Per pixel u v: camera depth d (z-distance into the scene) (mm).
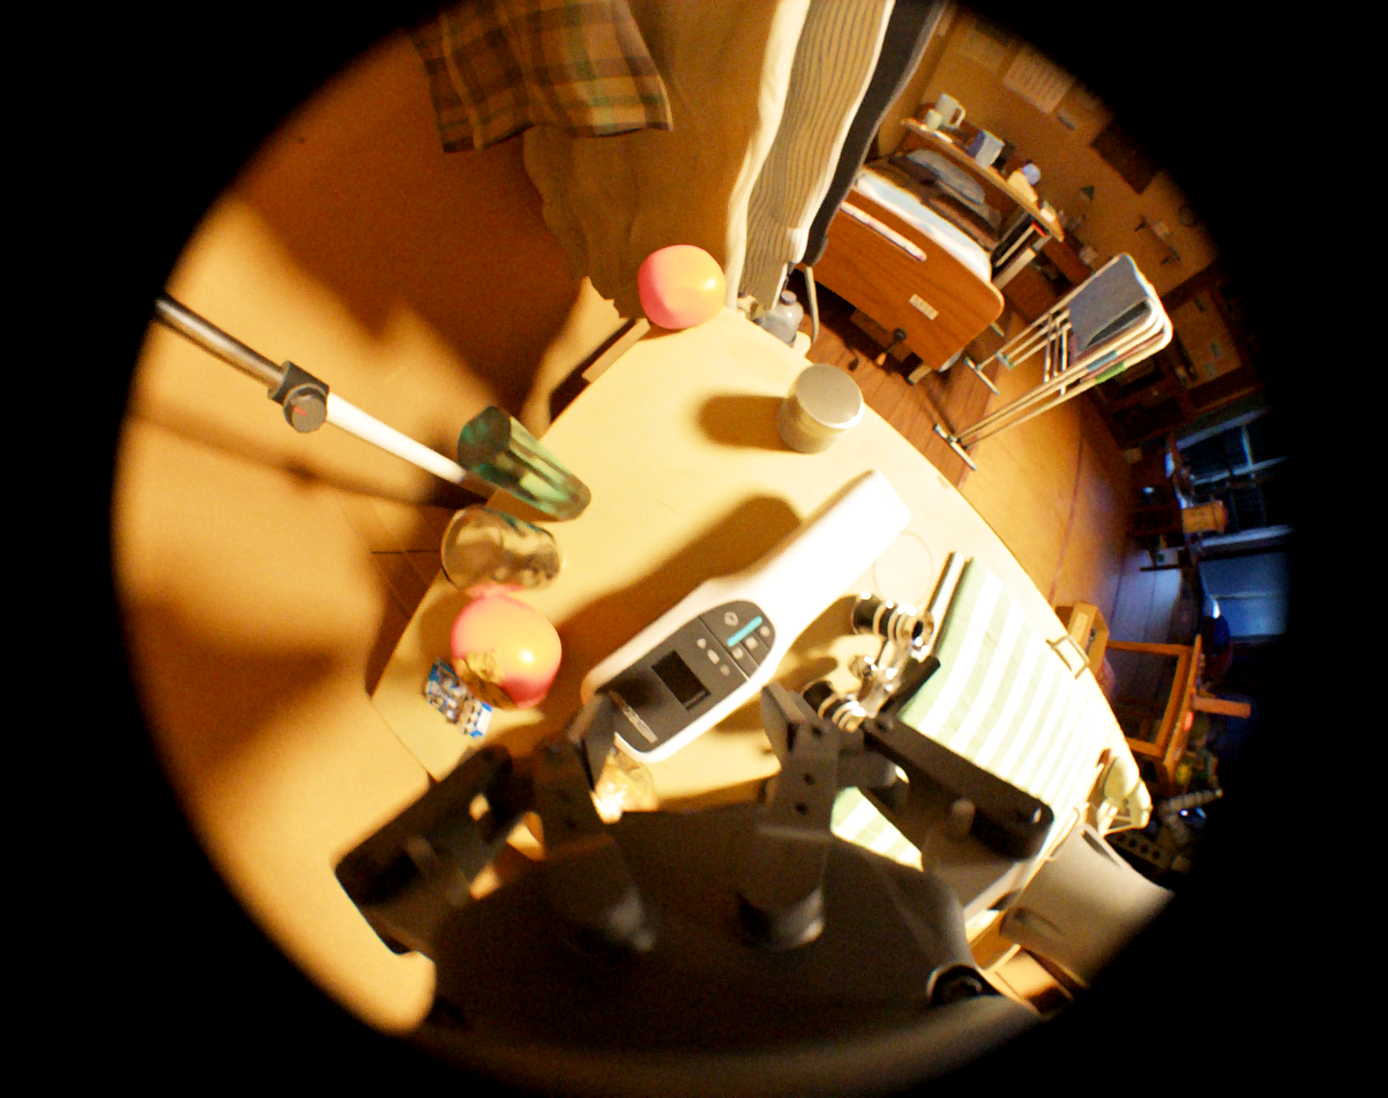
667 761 203
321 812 91
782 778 56
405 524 500
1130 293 294
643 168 201
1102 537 1179
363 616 286
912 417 1151
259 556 174
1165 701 1071
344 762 139
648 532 224
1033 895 158
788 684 215
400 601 372
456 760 189
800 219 261
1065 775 202
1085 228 692
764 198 264
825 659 219
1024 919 145
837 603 225
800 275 1228
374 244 226
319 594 238
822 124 146
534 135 207
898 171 978
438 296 386
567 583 216
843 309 1211
